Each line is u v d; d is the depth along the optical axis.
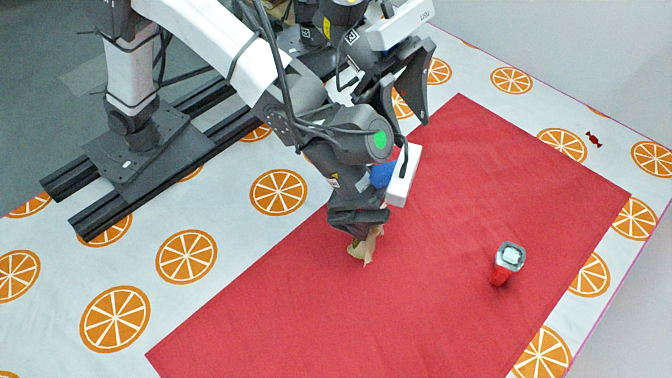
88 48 2.577
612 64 0.892
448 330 0.683
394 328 0.685
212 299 0.713
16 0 2.899
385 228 0.793
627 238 0.782
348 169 0.566
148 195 0.817
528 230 0.791
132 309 0.702
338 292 0.720
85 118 2.230
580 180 0.859
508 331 0.682
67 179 0.809
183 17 0.470
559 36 0.938
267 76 0.490
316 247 0.770
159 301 0.711
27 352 0.660
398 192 0.525
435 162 0.885
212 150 0.882
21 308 0.702
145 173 0.809
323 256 0.759
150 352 0.662
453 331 0.682
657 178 0.863
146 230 0.790
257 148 0.907
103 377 0.640
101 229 0.778
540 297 0.715
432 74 1.047
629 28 0.827
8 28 2.706
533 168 0.876
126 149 0.831
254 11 2.801
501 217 0.807
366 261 0.744
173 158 0.831
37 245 0.771
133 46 0.564
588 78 0.947
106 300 0.711
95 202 0.777
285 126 0.510
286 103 0.467
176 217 0.807
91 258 0.756
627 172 0.872
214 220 0.803
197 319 0.693
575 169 0.875
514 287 0.726
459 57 1.086
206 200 0.829
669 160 0.891
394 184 0.532
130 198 0.776
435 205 0.823
